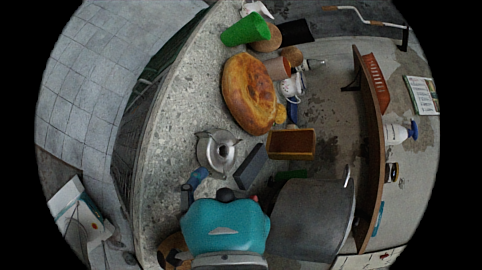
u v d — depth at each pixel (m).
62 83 0.299
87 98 0.528
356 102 0.511
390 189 0.287
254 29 0.254
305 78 0.723
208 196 0.277
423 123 0.188
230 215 0.099
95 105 0.592
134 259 0.536
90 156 0.553
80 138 0.491
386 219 0.240
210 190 0.282
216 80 0.306
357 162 0.446
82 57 0.407
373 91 0.319
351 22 0.992
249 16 0.243
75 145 0.450
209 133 0.239
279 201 0.287
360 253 0.174
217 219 0.096
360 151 0.450
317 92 0.658
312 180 0.316
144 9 0.733
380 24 0.263
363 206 0.352
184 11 1.101
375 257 0.163
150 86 0.352
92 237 0.279
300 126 0.667
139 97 0.431
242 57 0.314
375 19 0.650
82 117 0.505
